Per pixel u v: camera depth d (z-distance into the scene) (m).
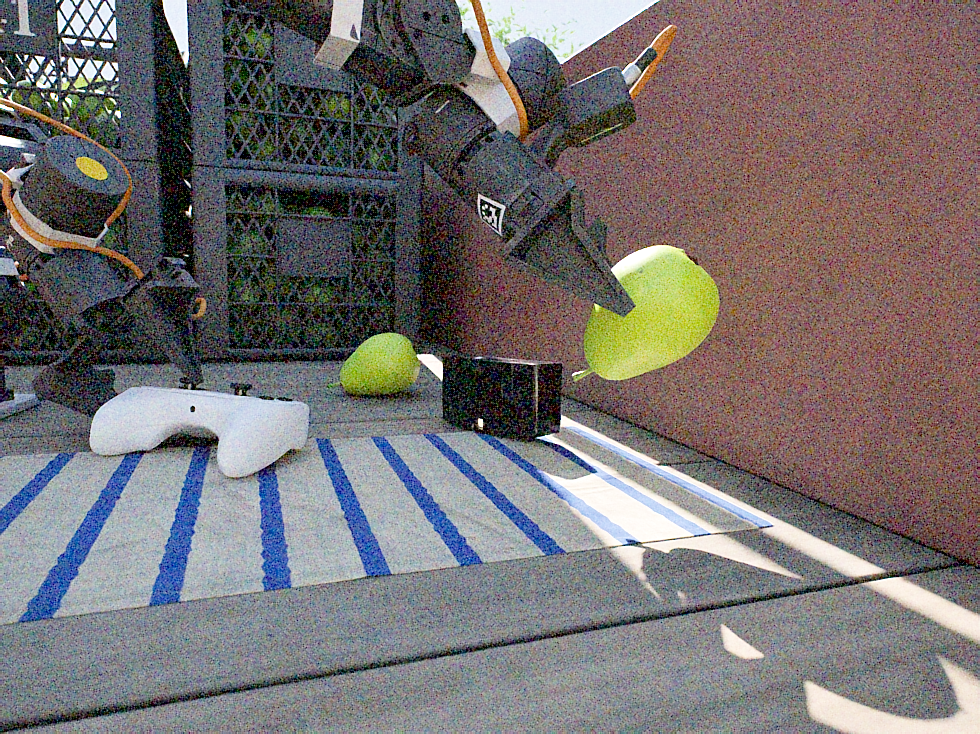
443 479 0.484
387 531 0.384
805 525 0.417
